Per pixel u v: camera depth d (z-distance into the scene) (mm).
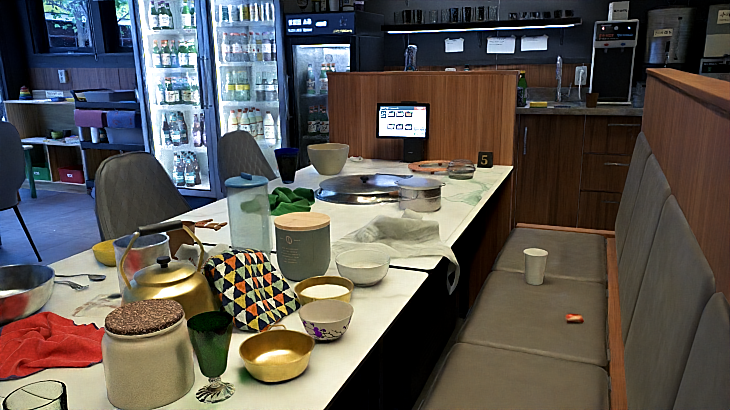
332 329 998
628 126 3415
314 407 836
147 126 4652
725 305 741
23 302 1081
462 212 1853
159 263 1003
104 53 5392
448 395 1353
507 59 4131
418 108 2659
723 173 831
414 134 2677
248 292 1068
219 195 4542
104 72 5494
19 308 1080
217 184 4525
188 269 1019
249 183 1267
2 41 5608
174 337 844
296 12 4210
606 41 3518
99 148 5066
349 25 3881
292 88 4142
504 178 2371
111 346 823
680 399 818
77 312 1166
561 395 1352
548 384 1401
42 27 5780
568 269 2132
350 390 2066
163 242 1208
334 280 1218
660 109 1751
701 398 724
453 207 1916
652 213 1467
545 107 3559
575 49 3965
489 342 1607
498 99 2588
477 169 2552
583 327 1680
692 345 820
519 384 1405
